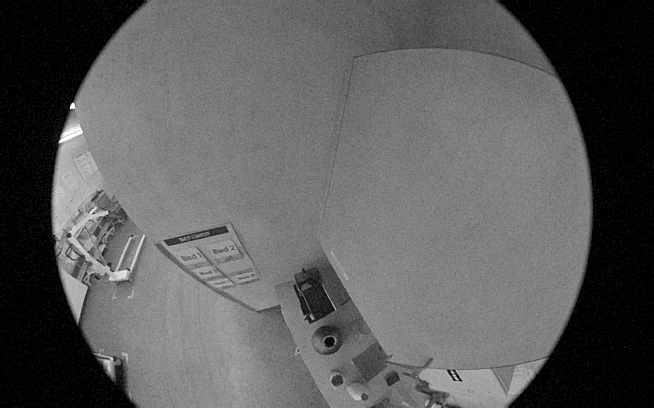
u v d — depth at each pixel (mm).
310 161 374
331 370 469
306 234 605
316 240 682
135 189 145
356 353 558
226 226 368
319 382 404
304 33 141
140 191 157
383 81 164
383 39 180
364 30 156
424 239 178
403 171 193
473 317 89
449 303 132
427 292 173
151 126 114
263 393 555
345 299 851
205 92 147
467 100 75
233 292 684
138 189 151
